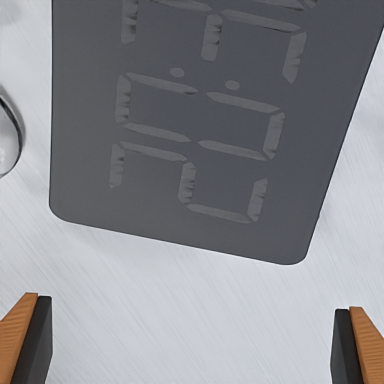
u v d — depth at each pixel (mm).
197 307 451
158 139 316
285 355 470
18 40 340
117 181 332
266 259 348
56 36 289
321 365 471
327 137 303
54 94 308
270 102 296
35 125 373
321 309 434
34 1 325
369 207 375
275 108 297
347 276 412
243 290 434
